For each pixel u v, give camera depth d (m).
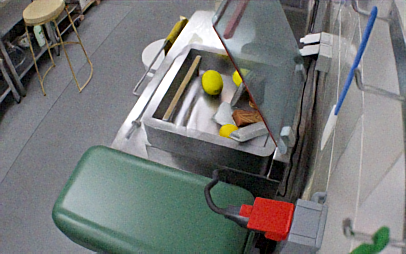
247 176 1.001
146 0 3.478
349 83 0.462
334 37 1.069
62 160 2.206
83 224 0.689
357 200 0.390
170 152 1.046
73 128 2.383
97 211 0.704
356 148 0.467
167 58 1.546
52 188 2.065
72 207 0.709
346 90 0.474
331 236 0.462
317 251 0.520
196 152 0.992
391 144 0.313
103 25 3.207
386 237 0.185
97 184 0.748
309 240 0.513
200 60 1.178
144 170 0.771
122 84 2.653
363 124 0.458
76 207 0.709
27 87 2.686
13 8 2.203
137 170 0.771
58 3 2.134
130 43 2.990
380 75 0.411
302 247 0.520
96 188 0.741
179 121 1.101
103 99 2.557
